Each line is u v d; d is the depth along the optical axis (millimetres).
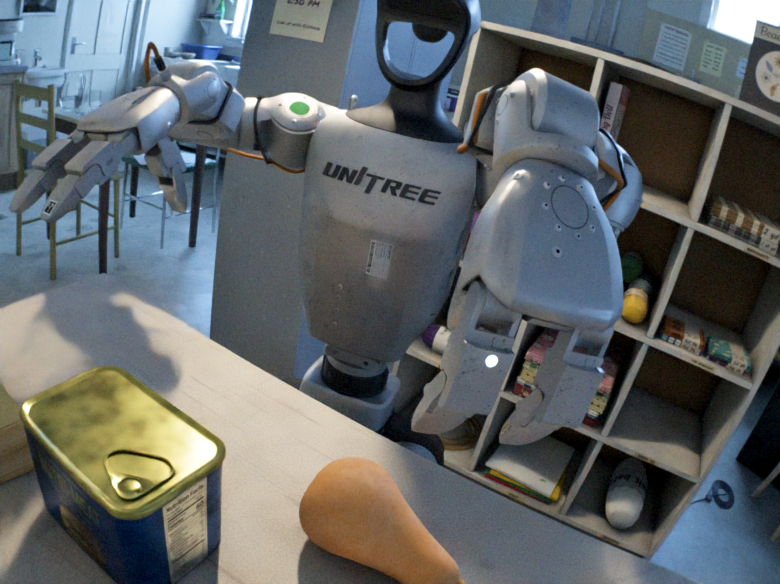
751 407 2631
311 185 648
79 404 303
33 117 2057
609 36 3151
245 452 425
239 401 482
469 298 262
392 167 606
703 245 1506
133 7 4037
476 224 277
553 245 259
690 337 1286
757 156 1341
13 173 3212
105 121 400
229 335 2043
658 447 1436
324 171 630
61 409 294
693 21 2870
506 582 356
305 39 1528
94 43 3887
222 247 1930
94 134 409
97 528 261
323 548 337
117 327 538
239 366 530
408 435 783
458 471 1752
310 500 332
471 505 424
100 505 246
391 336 689
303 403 501
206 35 4795
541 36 1215
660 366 1677
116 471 266
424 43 1820
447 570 324
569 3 1369
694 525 1706
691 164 1456
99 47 3941
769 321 1240
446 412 281
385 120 617
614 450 1837
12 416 341
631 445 1425
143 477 268
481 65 1379
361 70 1568
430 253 632
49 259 2489
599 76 1185
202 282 2637
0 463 319
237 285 1945
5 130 2960
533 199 262
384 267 646
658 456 1396
